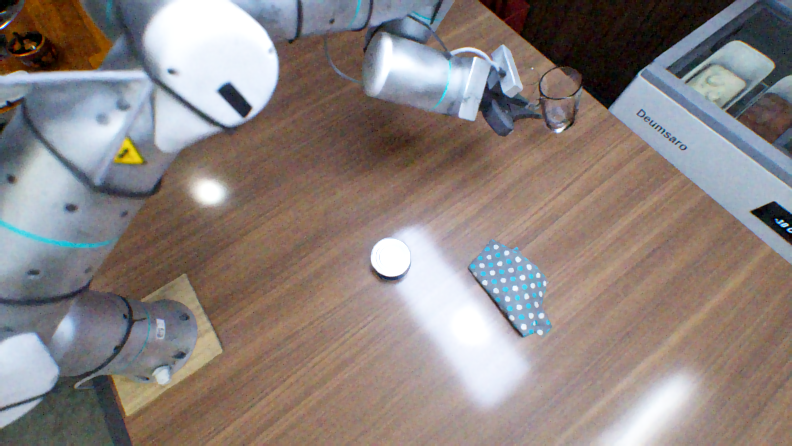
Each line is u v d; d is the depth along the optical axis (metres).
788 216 0.931
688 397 0.665
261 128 0.910
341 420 0.654
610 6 1.648
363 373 0.685
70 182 0.266
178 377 0.674
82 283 0.333
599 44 1.794
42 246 0.280
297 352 0.701
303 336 0.712
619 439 0.640
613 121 0.911
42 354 0.344
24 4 1.344
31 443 1.409
